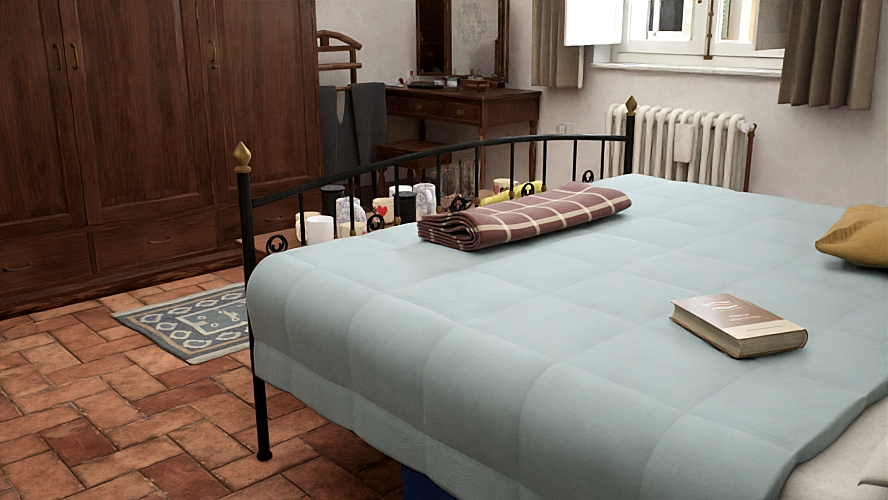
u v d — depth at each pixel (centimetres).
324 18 468.2
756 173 365.5
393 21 501.7
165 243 366.8
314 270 192.8
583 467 126.5
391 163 230.2
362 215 256.7
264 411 217.4
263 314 197.6
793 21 329.0
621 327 155.4
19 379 272.1
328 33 451.1
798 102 329.4
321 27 468.0
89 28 326.7
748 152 354.8
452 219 212.0
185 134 363.0
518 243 213.6
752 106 360.9
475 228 199.3
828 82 328.4
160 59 348.6
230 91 373.4
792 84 337.3
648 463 119.0
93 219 343.0
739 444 113.3
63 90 324.7
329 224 249.5
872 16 304.7
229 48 368.8
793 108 347.4
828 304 165.5
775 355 143.0
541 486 135.5
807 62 328.0
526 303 168.1
